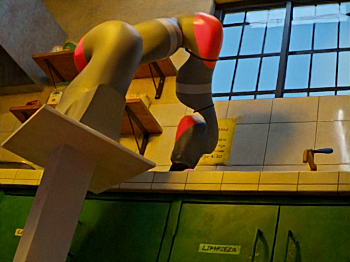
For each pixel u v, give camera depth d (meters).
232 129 2.334
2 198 1.876
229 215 1.497
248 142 2.268
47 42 3.015
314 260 1.328
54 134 1.370
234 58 2.717
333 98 2.224
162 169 2.360
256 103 2.365
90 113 1.371
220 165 2.259
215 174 1.559
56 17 3.344
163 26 1.745
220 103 2.442
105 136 1.341
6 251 1.725
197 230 1.508
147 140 2.478
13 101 3.037
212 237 1.478
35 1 2.919
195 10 2.868
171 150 2.399
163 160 2.385
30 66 2.878
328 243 1.339
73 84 1.493
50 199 1.325
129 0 3.144
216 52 1.901
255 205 1.484
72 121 1.299
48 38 3.023
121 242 1.580
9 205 1.838
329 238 1.346
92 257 1.587
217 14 2.868
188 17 1.899
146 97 2.558
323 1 2.663
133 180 1.660
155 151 2.431
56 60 2.740
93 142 1.360
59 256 1.289
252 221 1.459
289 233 1.360
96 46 1.549
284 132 2.226
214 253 1.447
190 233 1.511
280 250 1.381
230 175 1.538
